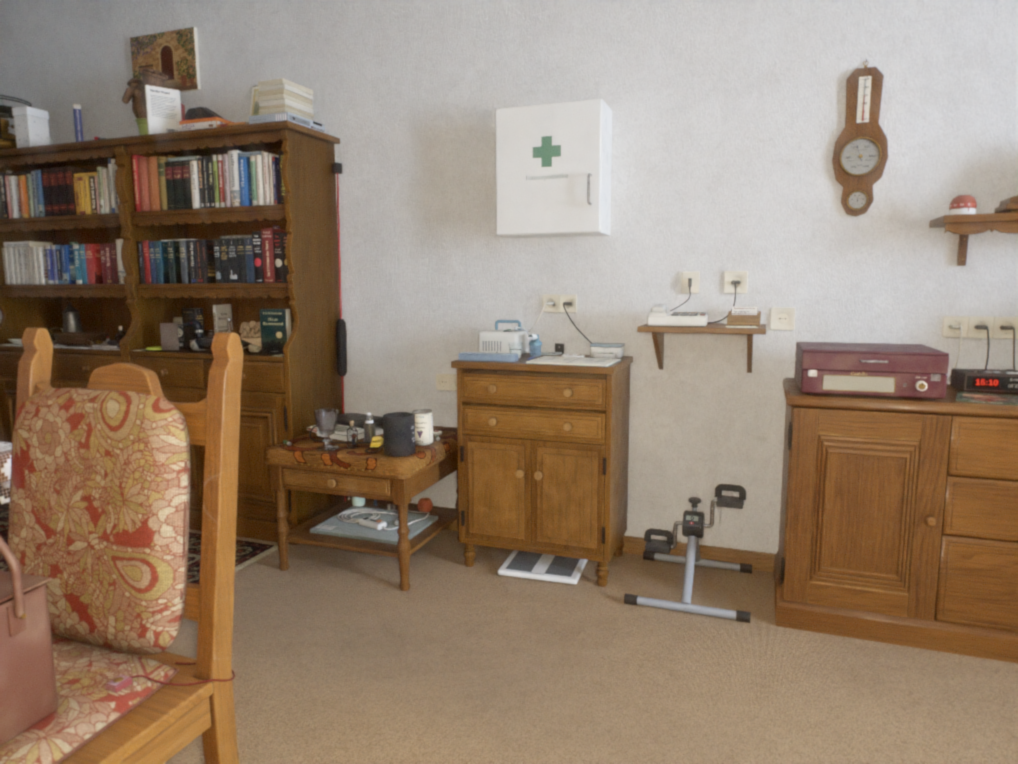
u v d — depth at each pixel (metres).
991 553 1.923
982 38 2.146
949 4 2.164
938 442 1.932
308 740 1.628
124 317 3.519
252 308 3.234
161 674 1.071
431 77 2.788
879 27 2.236
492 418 2.461
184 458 1.090
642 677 1.884
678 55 2.457
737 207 2.456
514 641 2.077
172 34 3.172
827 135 2.328
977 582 1.945
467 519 2.582
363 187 2.960
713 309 2.530
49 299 3.599
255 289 2.849
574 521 2.427
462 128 2.771
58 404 1.149
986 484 1.905
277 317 2.828
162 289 3.021
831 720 1.695
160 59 3.214
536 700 1.781
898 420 1.959
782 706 1.752
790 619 2.145
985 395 2.016
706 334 2.550
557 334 2.748
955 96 2.190
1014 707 1.744
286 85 2.694
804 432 2.050
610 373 2.292
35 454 1.152
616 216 2.607
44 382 1.273
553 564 2.582
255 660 1.977
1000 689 1.822
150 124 2.901
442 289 2.895
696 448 2.618
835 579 2.073
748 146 2.417
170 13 3.186
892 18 2.221
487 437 2.509
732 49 2.394
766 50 2.358
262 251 2.826
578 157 2.441
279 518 2.565
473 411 2.510
